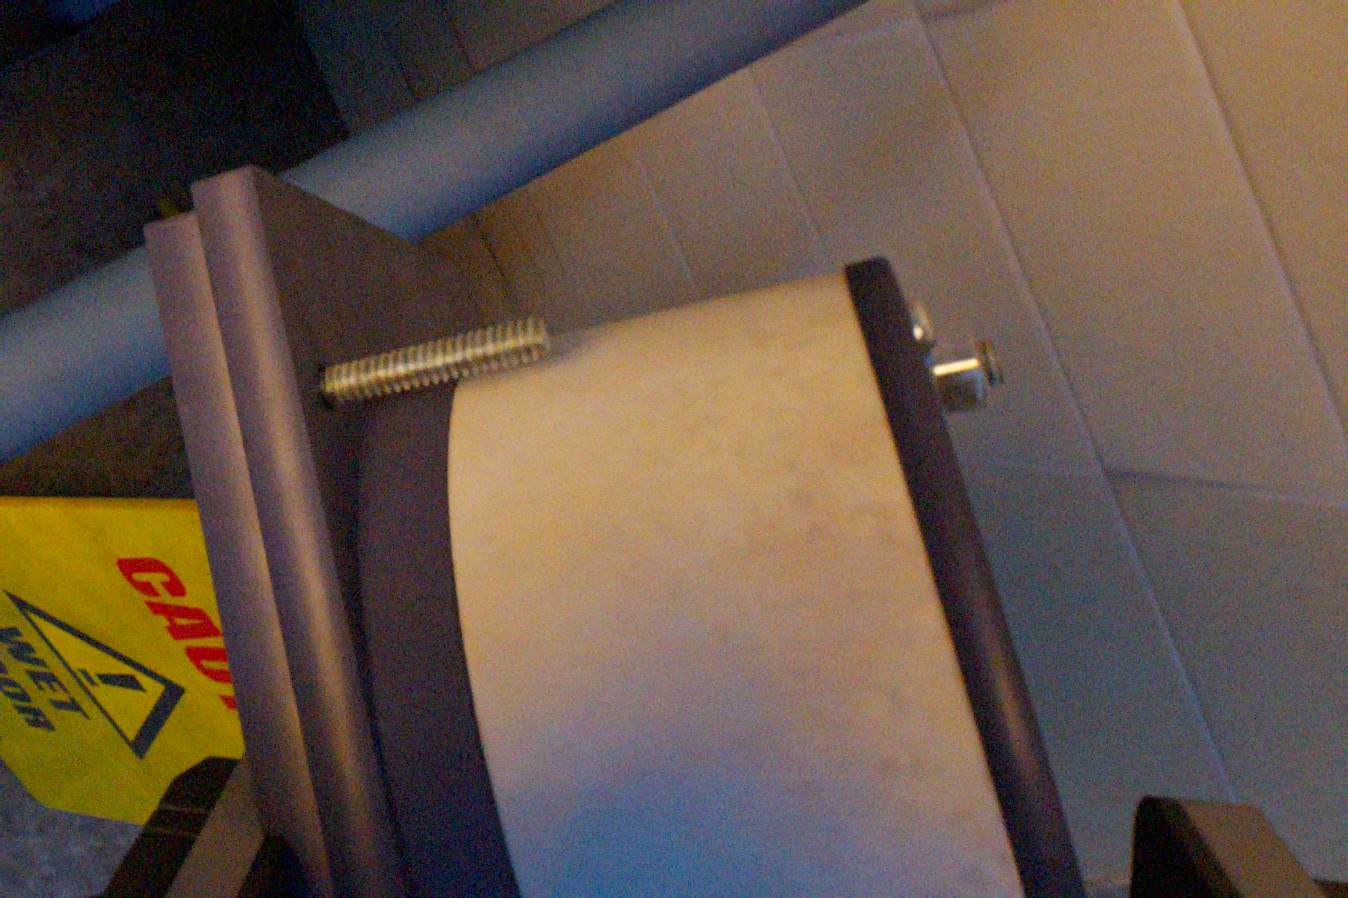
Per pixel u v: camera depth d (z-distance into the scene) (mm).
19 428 274
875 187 734
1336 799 659
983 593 102
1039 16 613
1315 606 625
